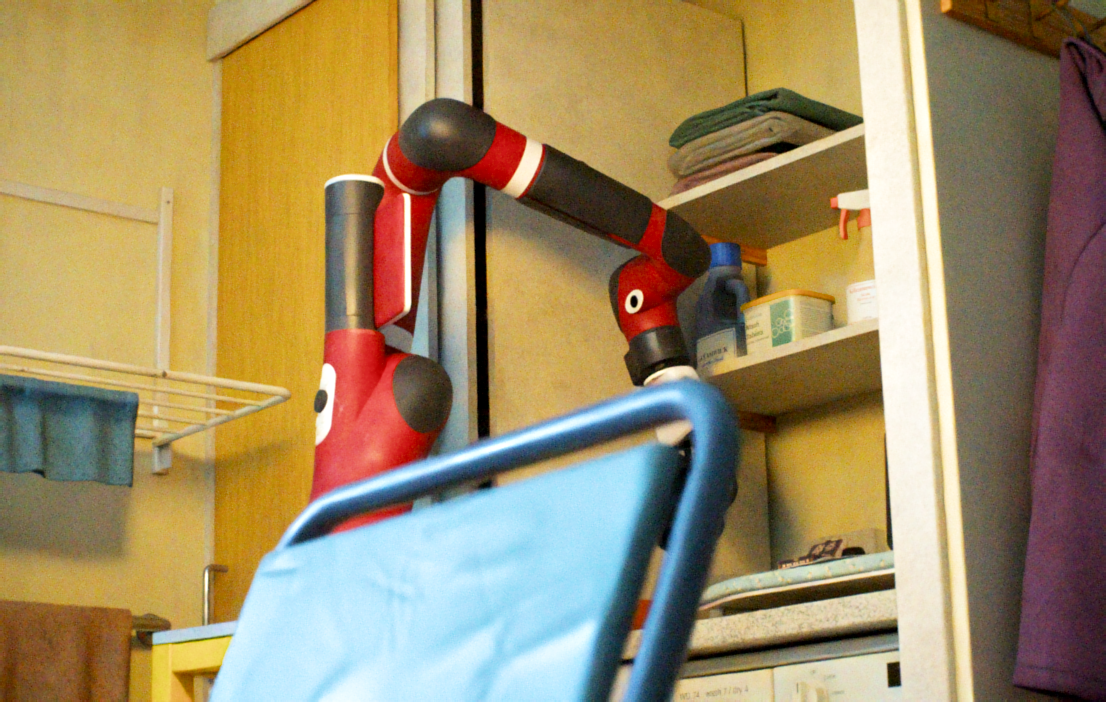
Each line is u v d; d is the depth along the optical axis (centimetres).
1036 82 249.1
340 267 266.9
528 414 312.8
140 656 335.9
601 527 92.4
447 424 309.1
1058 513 219.1
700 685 274.1
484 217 383.5
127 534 339.3
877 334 294.1
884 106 236.5
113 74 356.6
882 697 248.8
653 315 301.5
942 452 224.5
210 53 368.9
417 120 282.0
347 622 108.5
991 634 220.5
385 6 328.7
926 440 224.5
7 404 297.1
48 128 345.7
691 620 87.9
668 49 350.9
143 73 360.7
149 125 359.3
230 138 362.9
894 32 236.9
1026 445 231.8
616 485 93.2
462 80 319.1
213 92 369.1
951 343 226.6
